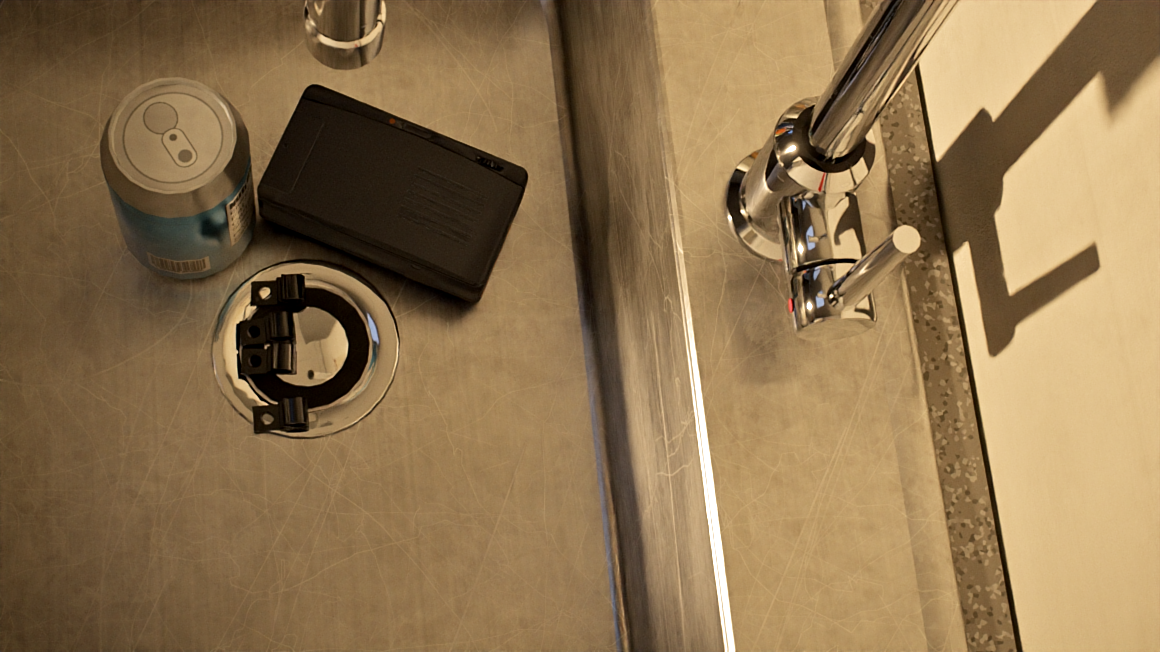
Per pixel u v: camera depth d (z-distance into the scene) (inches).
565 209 40.22
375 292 38.92
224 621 36.37
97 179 38.85
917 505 32.18
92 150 39.03
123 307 38.06
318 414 37.92
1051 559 30.38
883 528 32.01
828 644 31.22
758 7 34.89
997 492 32.55
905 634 31.47
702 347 32.57
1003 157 31.37
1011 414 31.70
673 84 34.11
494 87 40.89
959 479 32.60
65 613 35.97
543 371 38.98
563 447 38.53
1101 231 27.78
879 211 33.86
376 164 37.97
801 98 34.42
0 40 39.50
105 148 34.54
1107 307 27.74
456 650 36.87
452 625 37.02
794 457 32.18
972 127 32.68
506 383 38.78
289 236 39.09
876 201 33.91
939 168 34.44
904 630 31.49
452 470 38.02
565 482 38.29
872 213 33.82
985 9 31.76
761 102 34.27
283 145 38.04
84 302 37.98
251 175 36.13
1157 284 26.10
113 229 38.56
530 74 41.12
